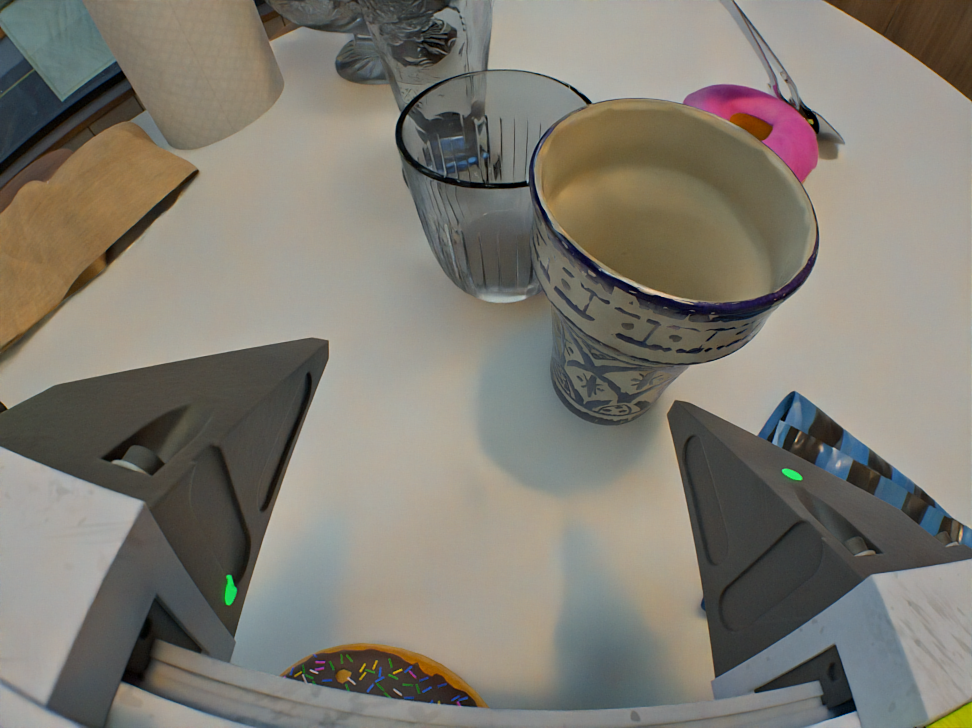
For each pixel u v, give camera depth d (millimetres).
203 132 311
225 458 52
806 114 267
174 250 271
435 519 189
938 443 182
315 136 312
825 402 200
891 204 262
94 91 857
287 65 375
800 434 177
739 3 422
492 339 226
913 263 237
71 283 252
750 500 70
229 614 56
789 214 112
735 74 336
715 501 82
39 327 253
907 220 255
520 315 231
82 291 264
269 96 332
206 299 249
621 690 152
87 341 243
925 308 221
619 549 179
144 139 292
